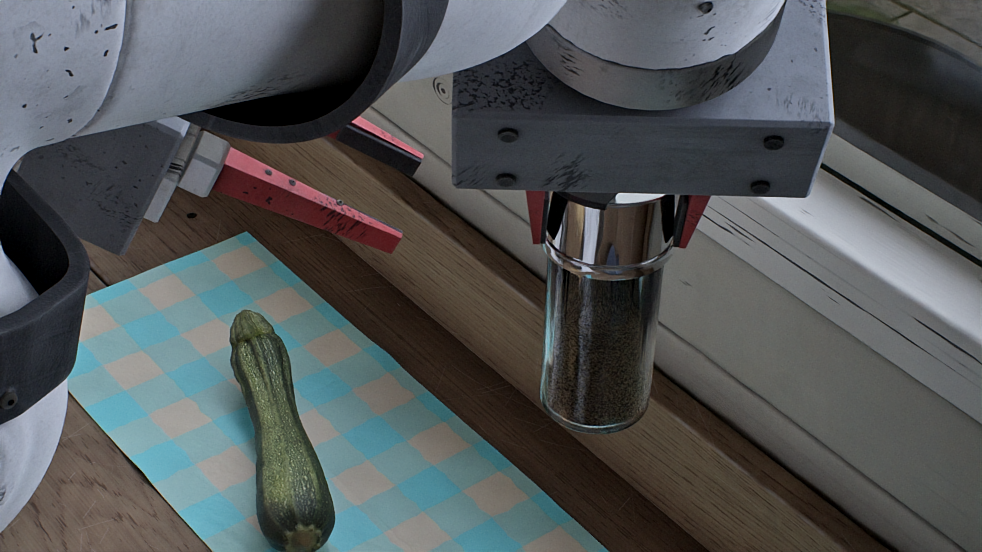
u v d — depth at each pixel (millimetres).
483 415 1025
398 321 1090
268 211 1177
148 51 331
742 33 487
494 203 1029
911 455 818
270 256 1138
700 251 887
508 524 956
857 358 823
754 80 535
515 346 1023
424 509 964
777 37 542
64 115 329
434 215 1055
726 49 490
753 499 892
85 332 1075
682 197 628
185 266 1127
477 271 1026
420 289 1089
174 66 338
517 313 1008
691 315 913
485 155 547
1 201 384
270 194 635
